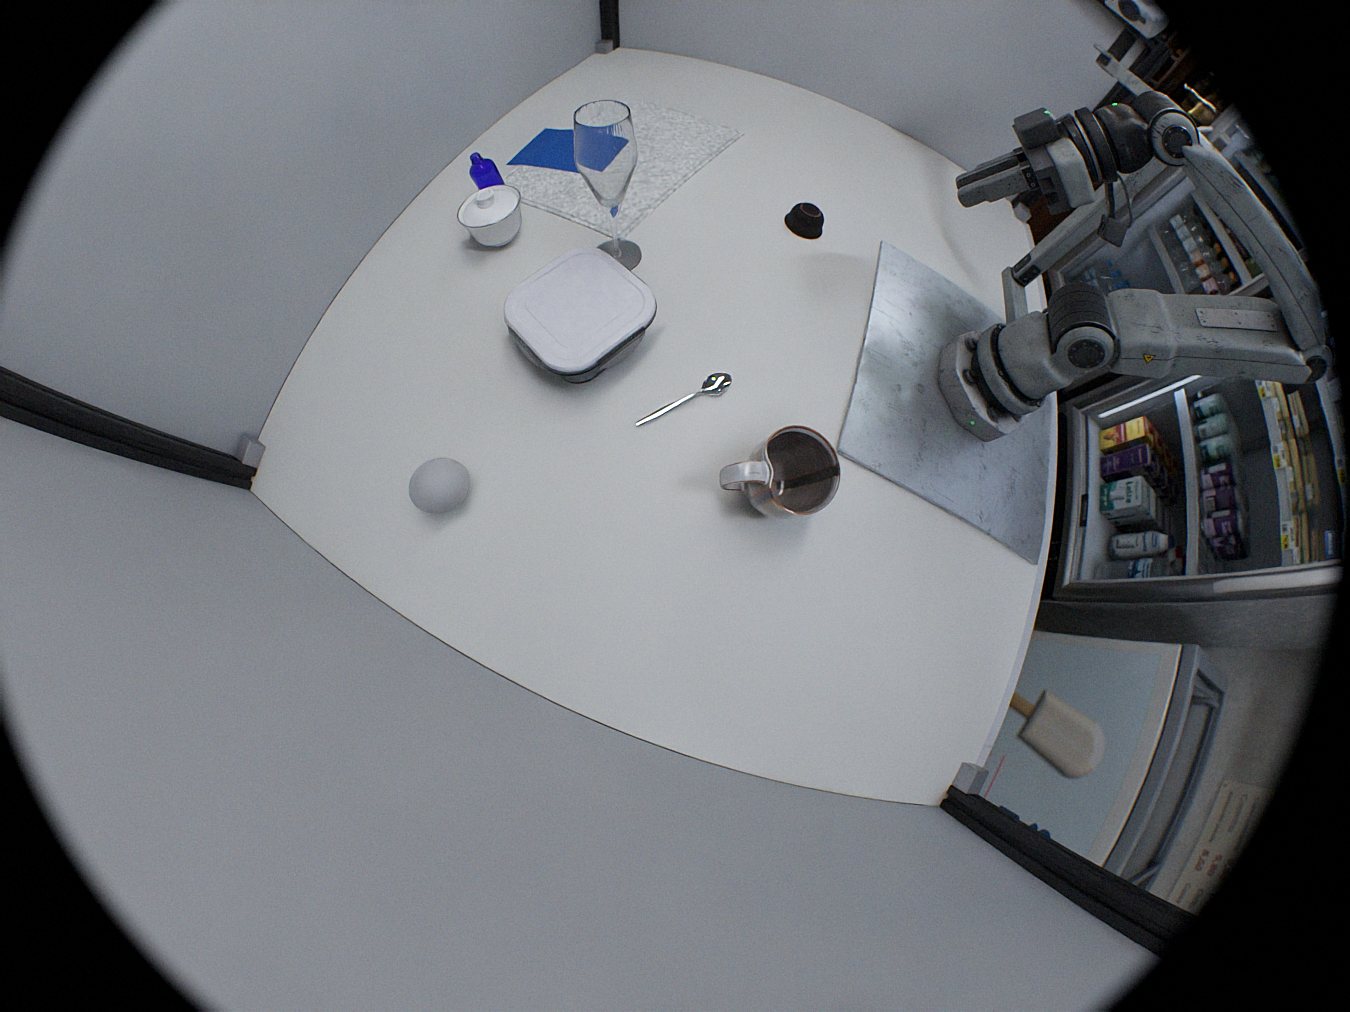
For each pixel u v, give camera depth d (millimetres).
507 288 497
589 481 449
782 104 629
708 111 605
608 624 419
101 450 157
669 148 564
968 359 441
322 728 167
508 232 476
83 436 127
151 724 65
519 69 529
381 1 195
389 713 228
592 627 418
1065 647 619
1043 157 142
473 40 385
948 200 591
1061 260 880
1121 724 357
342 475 441
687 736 397
